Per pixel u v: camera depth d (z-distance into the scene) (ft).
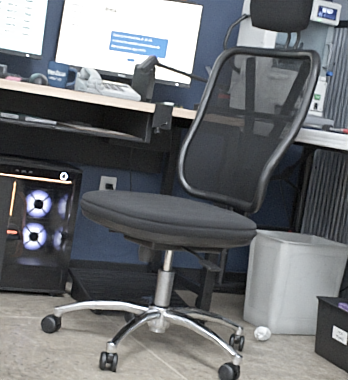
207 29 12.552
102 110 11.941
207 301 10.994
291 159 13.455
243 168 9.487
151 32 11.289
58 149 11.767
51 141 11.711
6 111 10.751
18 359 8.388
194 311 9.543
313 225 13.063
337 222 12.552
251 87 9.956
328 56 11.654
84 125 11.122
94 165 12.154
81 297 11.032
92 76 10.119
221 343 8.796
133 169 12.257
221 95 10.186
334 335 10.109
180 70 10.678
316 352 10.460
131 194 9.461
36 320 9.923
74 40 11.371
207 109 10.234
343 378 9.592
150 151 12.322
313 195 13.167
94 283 11.055
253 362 9.646
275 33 11.256
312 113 11.606
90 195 9.081
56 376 8.066
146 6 11.285
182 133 12.633
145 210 8.421
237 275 13.352
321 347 10.361
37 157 11.664
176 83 11.284
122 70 11.333
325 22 11.488
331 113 12.966
